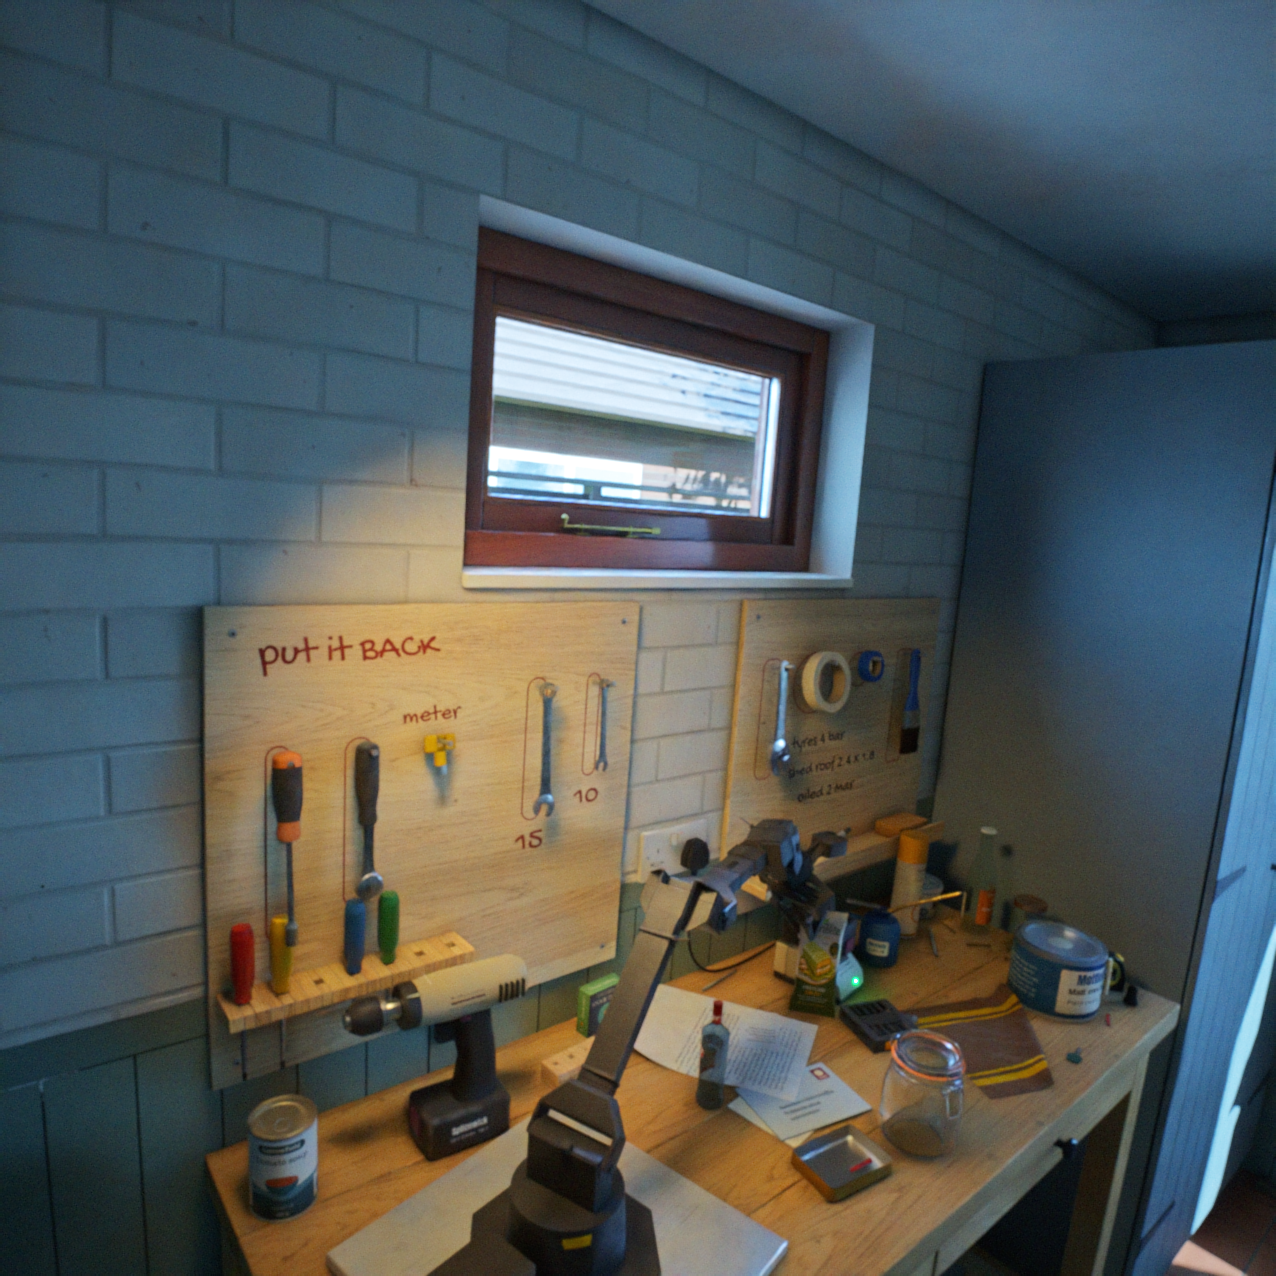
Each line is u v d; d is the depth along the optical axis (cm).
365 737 105.7
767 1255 91.1
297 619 98.2
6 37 73.8
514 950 125.6
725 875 114.9
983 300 181.3
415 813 111.8
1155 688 160.4
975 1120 117.4
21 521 80.9
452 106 101.6
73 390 81.9
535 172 110.0
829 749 167.5
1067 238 183.4
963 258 174.3
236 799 96.8
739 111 130.3
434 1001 101.1
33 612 82.6
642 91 118.5
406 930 113.5
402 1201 96.9
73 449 82.7
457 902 118.0
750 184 134.0
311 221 93.6
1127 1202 165.8
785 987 150.0
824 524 169.9
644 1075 123.3
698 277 136.6
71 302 80.6
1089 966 141.9
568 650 123.6
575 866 130.6
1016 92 124.5
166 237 84.9
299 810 96.3
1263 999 200.6
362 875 103.9
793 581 153.2
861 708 172.3
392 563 106.0
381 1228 90.9
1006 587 183.1
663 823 143.3
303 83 90.6
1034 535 177.8
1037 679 178.4
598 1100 89.1
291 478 96.7
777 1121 114.3
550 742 120.0
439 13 98.7
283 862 101.4
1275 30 101.9
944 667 193.1
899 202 158.3
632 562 142.9
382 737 107.2
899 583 176.6
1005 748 184.4
